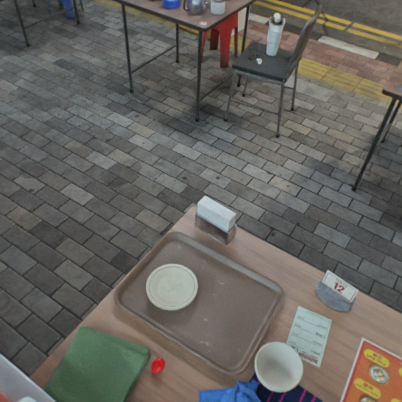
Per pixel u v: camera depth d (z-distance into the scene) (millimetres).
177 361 1052
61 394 963
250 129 3027
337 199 2571
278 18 2632
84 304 1986
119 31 4019
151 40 3921
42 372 1016
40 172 2598
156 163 2717
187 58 3717
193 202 2492
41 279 2068
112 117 3043
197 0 2523
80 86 3305
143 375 1023
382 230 2414
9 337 1854
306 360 1071
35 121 2959
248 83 3478
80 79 3380
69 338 1079
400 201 2587
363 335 1128
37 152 2728
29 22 4052
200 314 1142
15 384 918
